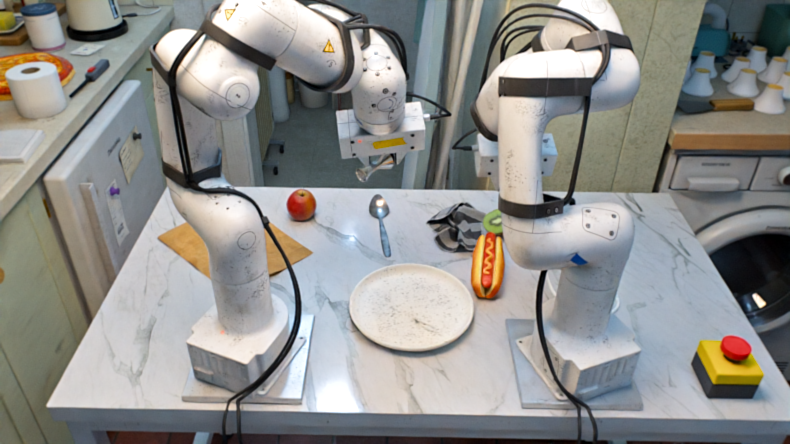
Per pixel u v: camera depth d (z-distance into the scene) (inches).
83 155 60.59
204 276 46.56
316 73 31.81
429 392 38.12
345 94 141.12
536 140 30.52
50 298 59.79
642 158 62.19
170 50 30.62
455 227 50.00
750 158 62.29
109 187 66.14
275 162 120.43
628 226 33.02
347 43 31.85
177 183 34.94
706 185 62.83
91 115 67.57
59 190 57.52
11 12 78.92
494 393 38.09
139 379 38.78
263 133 117.66
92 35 77.55
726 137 59.87
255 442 73.66
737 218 65.48
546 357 36.82
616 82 30.67
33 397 56.54
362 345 41.16
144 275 46.61
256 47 28.90
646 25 54.79
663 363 40.08
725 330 42.45
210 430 38.74
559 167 62.82
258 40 28.72
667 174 63.70
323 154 127.69
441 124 67.82
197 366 37.46
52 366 60.25
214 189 33.87
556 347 36.40
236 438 74.07
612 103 31.39
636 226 51.93
